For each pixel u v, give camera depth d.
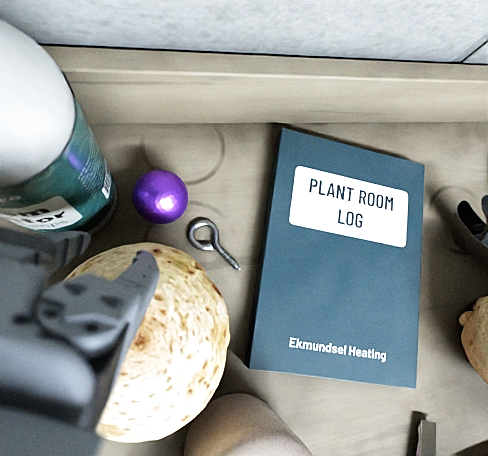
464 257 0.335
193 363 0.174
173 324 0.171
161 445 0.247
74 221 0.210
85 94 0.237
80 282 0.089
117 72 0.219
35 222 0.189
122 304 0.087
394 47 0.261
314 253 0.283
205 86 0.245
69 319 0.074
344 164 0.305
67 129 0.141
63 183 0.161
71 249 0.145
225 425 0.208
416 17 0.233
